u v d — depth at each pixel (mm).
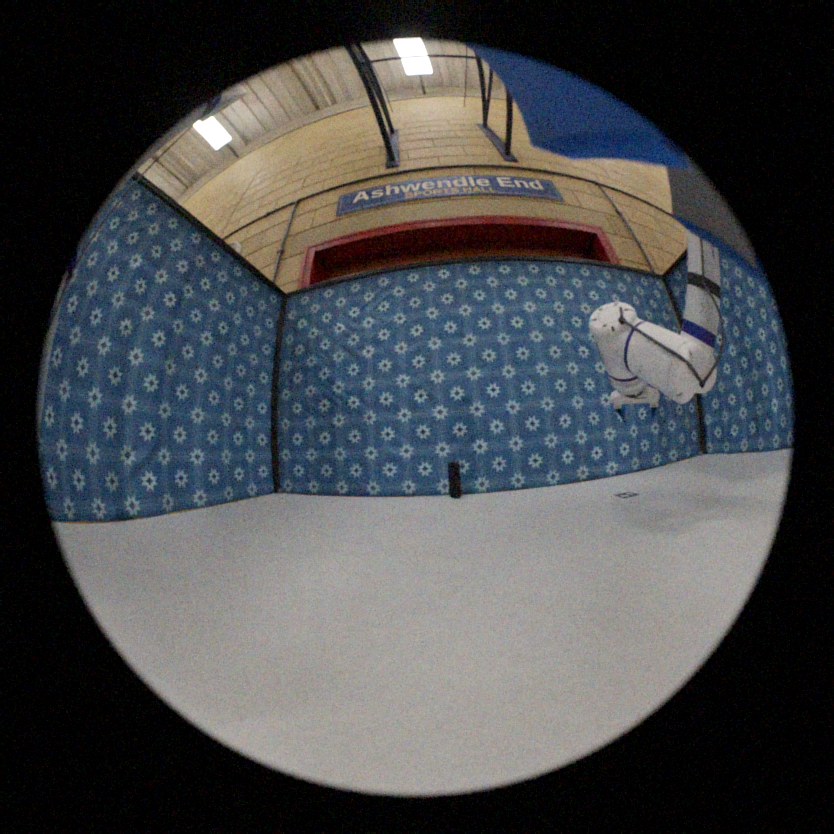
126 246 208
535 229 1096
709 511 205
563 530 374
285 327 1027
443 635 168
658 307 748
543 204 1081
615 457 743
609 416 766
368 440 900
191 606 143
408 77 1342
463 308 896
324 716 68
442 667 127
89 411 210
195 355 586
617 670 66
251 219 1453
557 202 1069
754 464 198
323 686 99
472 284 897
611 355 368
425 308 917
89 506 167
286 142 1744
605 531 321
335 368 956
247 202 1534
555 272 849
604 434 768
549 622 157
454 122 1314
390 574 296
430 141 1288
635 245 965
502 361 856
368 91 552
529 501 619
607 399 774
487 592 233
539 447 797
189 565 229
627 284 784
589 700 51
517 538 381
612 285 806
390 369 920
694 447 673
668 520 264
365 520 566
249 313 825
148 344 398
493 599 217
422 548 385
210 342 638
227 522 470
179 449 522
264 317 917
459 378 880
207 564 251
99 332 216
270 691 78
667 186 884
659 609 102
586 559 254
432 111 1408
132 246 233
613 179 1020
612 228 999
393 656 142
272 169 1593
